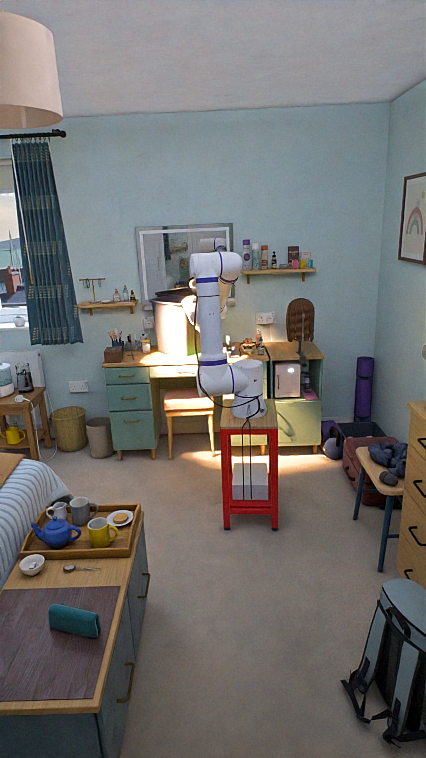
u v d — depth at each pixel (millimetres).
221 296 2741
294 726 1634
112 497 3058
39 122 1334
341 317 3647
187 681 1811
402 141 3028
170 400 3413
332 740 1585
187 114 3220
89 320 3657
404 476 2245
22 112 1334
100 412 3891
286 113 3218
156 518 2820
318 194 3376
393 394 3356
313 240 3473
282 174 3336
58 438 3683
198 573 2364
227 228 3413
